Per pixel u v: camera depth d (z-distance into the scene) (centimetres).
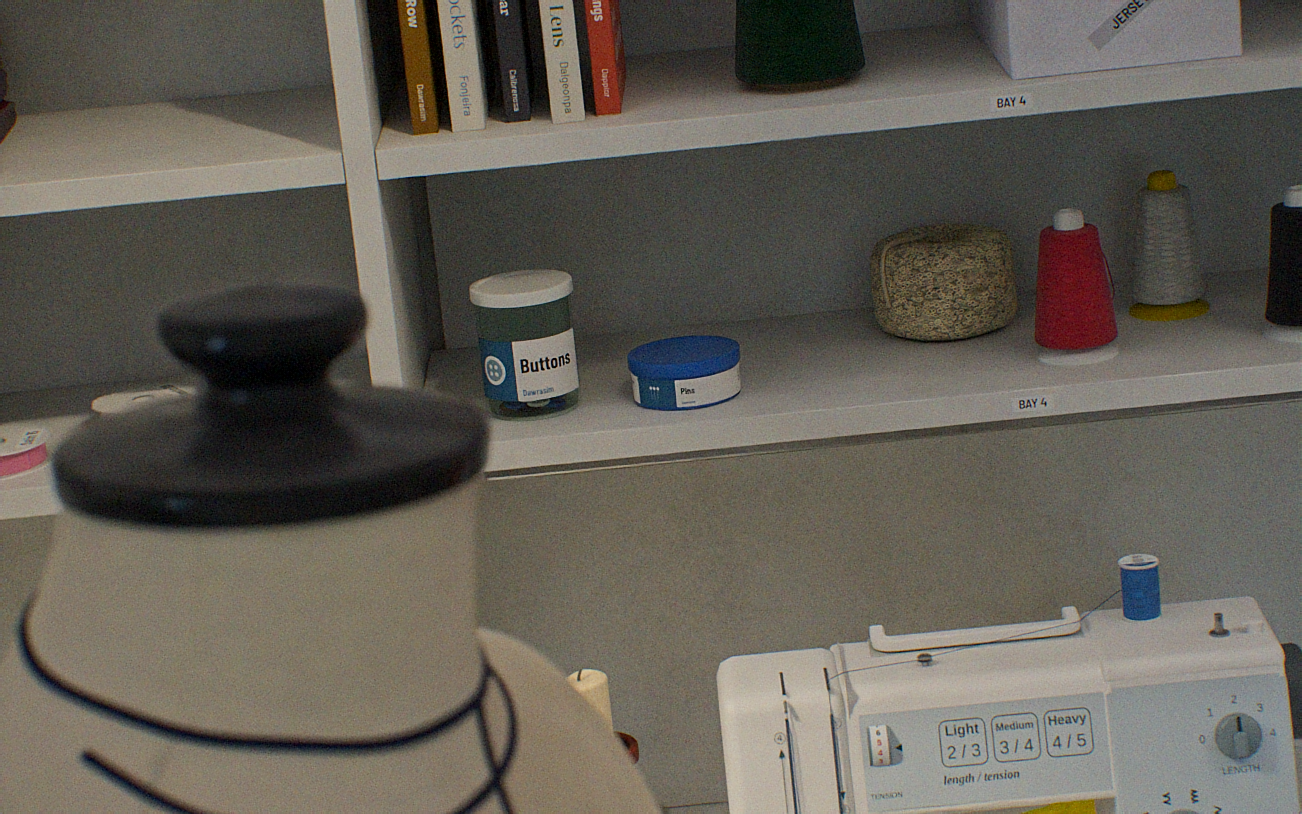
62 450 93.6
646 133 246.9
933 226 272.5
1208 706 232.9
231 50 273.7
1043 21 247.6
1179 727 232.9
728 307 280.1
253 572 89.6
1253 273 278.7
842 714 233.1
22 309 278.9
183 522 89.3
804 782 232.7
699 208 277.9
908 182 277.7
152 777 89.6
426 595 92.2
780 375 262.8
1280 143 277.5
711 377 255.6
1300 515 285.8
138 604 90.5
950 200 278.1
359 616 90.7
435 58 258.1
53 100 274.5
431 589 92.3
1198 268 267.9
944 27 272.8
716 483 284.0
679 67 267.2
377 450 91.0
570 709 105.8
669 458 256.3
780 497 284.5
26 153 258.4
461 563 93.6
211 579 89.7
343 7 243.9
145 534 90.1
